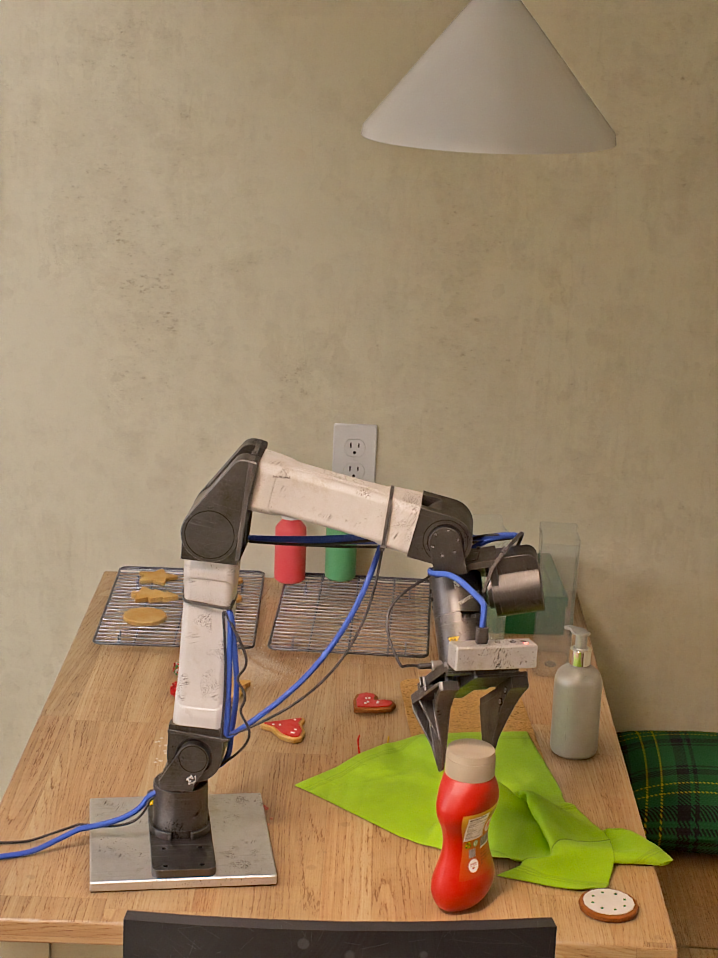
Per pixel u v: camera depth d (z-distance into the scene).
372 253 2.906
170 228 2.899
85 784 2.296
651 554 3.041
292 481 1.994
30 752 2.378
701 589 3.057
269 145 2.860
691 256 2.900
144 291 2.928
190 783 2.088
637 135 2.848
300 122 2.850
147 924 1.779
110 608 2.876
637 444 2.988
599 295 2.920
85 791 2.278
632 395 2.965
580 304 2.924
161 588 2.912
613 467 3.000
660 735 2.986
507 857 2.136
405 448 2.996
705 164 2.859
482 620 1.928
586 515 3.024
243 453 1.996
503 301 2.924
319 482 1.996
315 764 2.374
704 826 2.757
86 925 1.991
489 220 2.888
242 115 2.848
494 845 2.159
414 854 2.157
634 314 2.927
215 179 2.876
